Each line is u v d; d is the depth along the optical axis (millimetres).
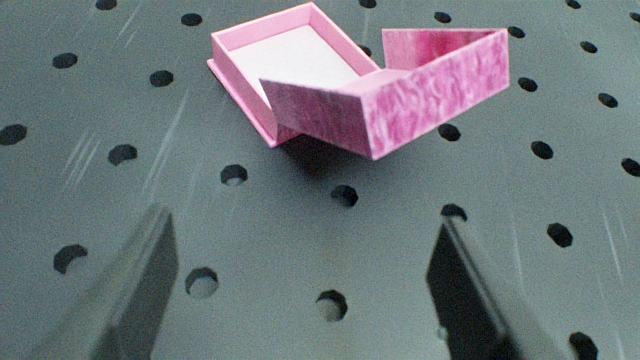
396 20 265
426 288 168
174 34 233
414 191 194
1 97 194
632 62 273
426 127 134
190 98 208
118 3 242
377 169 198
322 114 139
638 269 185
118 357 67
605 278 181
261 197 182
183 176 183
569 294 174
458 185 199
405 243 178
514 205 196
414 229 183
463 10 281
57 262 159
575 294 175
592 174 213
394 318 160
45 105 195
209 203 177
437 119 136
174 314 151
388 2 275
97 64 213
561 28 284
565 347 161
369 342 154
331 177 192
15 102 194
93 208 169
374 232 179
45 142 184
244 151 194
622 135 232
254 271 163
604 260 186
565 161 216
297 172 192
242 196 181
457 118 223
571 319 168
